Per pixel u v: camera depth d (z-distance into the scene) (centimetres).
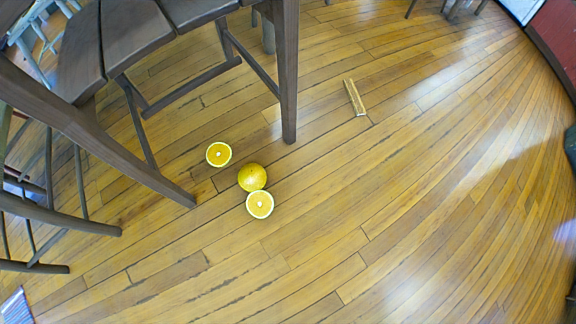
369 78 76.6
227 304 52.7
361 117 71.1
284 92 45.3
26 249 49.6
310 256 57.6
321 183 63.9
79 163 48.8
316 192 63.1
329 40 82.2
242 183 57.2
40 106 13.4
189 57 78.2
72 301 47.0
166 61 77.7
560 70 96.0
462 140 70.3
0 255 44.4
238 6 26.1
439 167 66.5
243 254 57.3
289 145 67.3
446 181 65.0
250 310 52.5
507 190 64.5
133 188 61.6
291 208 61.6
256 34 82.3
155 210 59.9
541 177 67.0
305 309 53.0
